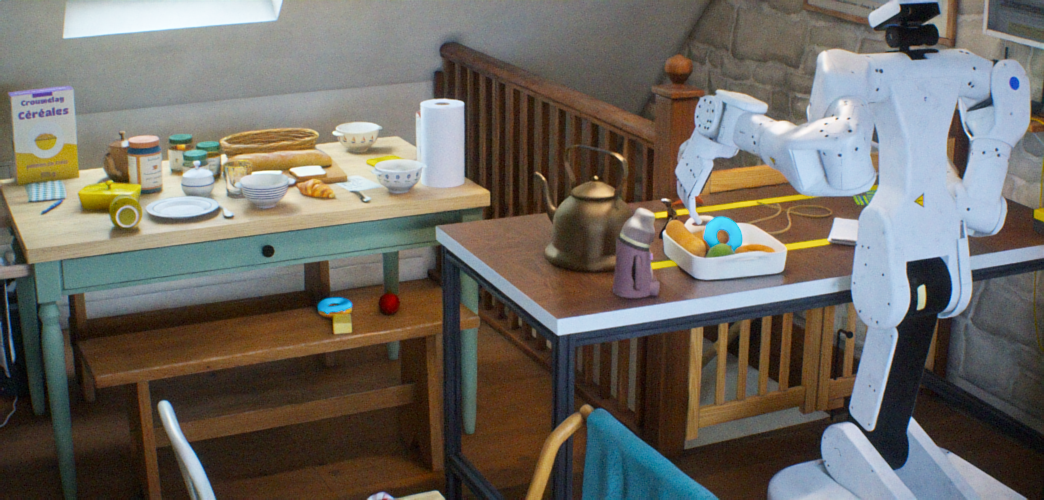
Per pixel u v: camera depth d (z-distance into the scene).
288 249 3.981
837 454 3.263
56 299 3.704
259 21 4.881
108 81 4.882
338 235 4.036
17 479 4.017
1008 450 4.293
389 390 4.145
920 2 2.971
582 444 4.339
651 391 4.213
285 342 3.859
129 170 4.110
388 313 4.064
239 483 4.051
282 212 3.951
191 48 4.883
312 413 4.053
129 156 4.093
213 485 4.034
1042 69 4.112
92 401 4.557
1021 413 4.351
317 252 4.022
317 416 4.062
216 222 3.856
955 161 4.436
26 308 4.326
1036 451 4.283
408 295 4.226
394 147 4.659
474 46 5.443
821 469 3.382
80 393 4.617
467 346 4.303
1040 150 4.165
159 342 3.840
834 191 2.679
